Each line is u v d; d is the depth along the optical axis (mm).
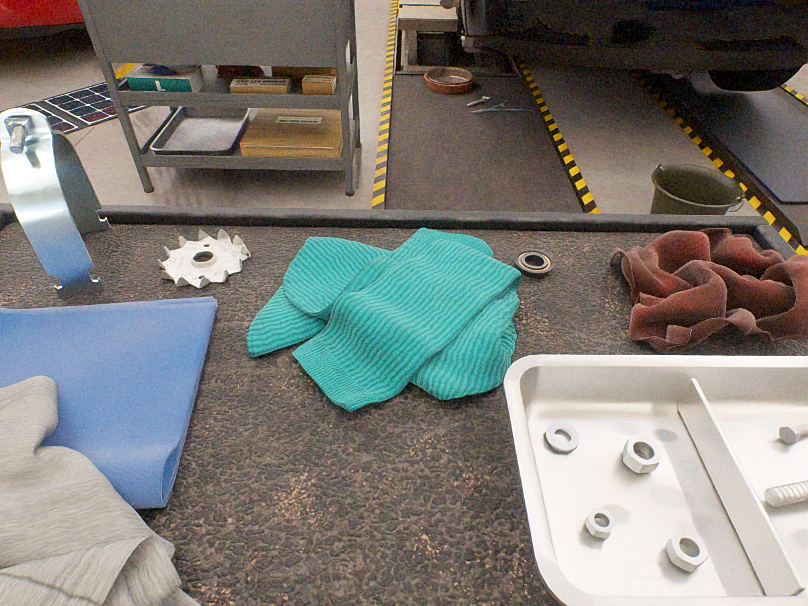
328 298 402
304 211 494
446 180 2465
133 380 344
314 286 417
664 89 3248
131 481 281
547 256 456
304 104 2039
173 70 2078
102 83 3203
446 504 294
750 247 434
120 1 1804
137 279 433
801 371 332
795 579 241
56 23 3151
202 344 369
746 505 275
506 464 314
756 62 2258
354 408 329
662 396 342
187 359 358
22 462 268
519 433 289
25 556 241
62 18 3155
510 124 2951
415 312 378
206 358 371
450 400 348
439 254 430
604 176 2485
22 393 321
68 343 367
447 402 347
